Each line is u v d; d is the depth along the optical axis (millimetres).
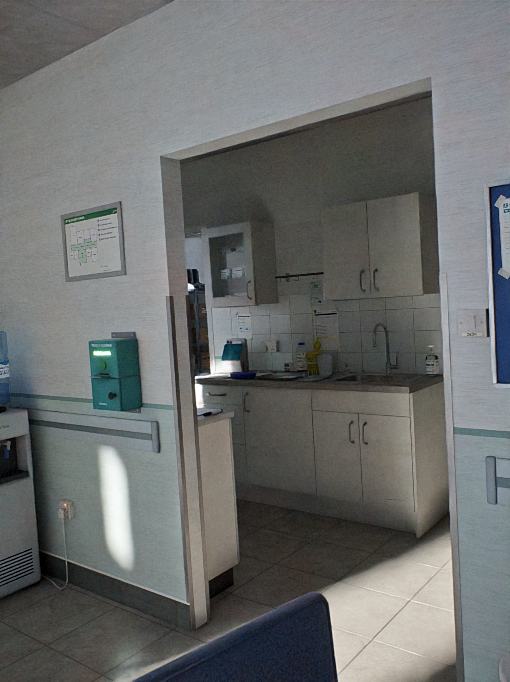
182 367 2663
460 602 1905
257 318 4846
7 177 3313
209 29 2352
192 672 789
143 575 2865
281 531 3801
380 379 4081
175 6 2451
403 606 2791
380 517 3782
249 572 3244
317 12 2054
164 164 2596
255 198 4763
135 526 2872
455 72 1787
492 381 1771
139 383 2753
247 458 4334
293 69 2131
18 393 3420
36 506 3397
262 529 3854
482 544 1850
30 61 2954
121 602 2979
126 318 2792
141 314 2726
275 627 883
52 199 3073
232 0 2272
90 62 2805
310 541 3615
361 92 1978
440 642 2485
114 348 2657
